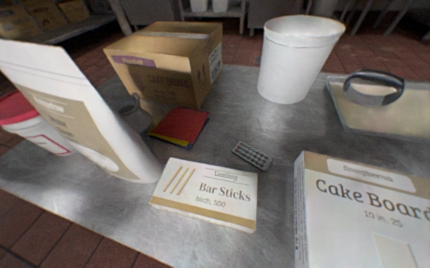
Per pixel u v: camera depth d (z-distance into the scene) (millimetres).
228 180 353
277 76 538
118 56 544
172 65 495
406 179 322
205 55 566
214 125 554
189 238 332
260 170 426
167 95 614
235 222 296
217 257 308
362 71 531
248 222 295
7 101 409
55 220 589
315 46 433
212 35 592
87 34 2238
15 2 1434
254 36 1817
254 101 632
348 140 477
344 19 1930
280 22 523
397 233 263
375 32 1678
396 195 303
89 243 533
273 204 367
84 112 226
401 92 484
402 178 324
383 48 1407
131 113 500
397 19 1462
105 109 216
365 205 294
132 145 286
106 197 402
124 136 262
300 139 490
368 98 584
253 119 563
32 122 383
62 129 275
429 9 1604
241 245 318
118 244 526
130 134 272
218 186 345
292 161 440
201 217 316
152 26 700
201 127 531
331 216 285
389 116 520
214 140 508
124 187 417
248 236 328
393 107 548
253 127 537
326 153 451
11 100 412
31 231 568
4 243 548
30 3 1474
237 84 725
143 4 1822
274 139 496
